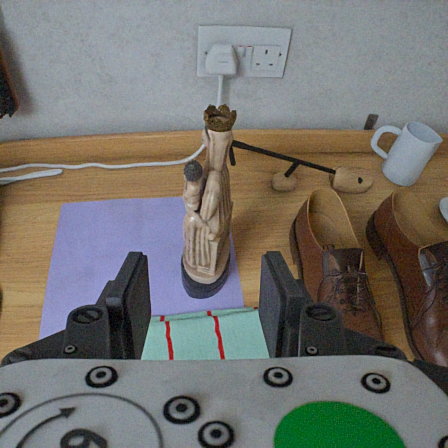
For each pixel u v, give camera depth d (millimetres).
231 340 427
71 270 480
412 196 511
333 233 518
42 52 477
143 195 579
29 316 434
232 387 61
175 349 413
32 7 421
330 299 412
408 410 53
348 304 407
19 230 517
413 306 453
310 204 528
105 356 80
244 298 477
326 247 505
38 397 56
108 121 597
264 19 488
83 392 58
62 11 435
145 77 541
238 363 69
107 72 524
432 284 434
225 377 64
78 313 100
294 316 107
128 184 592
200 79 557
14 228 518
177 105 592
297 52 537
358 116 655
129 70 527
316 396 58
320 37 519
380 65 567
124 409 54
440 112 663
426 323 427
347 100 622
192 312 458
